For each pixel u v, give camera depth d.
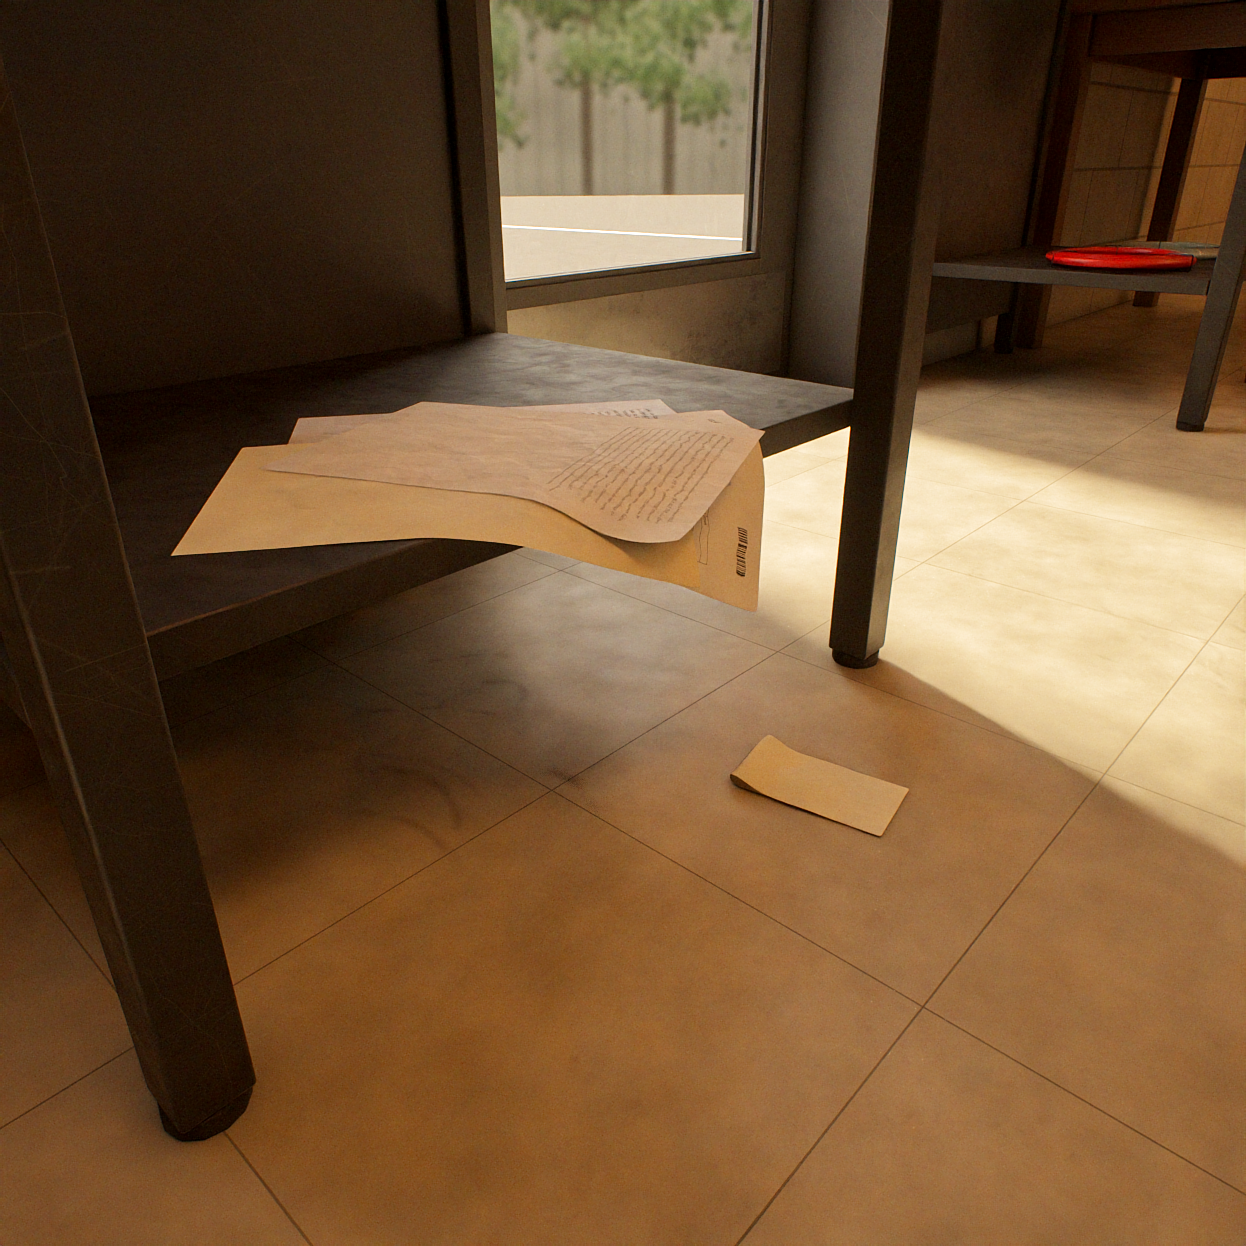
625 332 1.643
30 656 0.344
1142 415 1.765
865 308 0.769
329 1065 0.505
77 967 0.567
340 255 0.978
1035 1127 0.470
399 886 0.629
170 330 0.876
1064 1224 0.427
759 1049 0.512
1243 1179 0.445
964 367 2.182
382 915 0.605
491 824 0.687
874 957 0.570
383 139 0.976
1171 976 0.556
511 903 0.614
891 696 0.847
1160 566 1.113
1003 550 1.161
